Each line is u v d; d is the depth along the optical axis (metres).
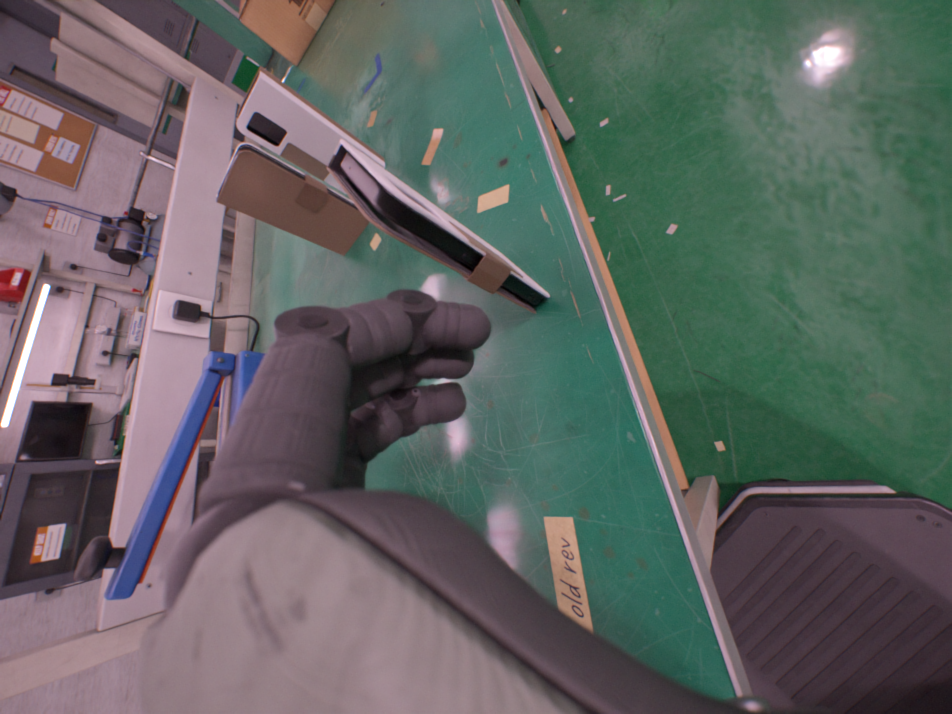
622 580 0.207
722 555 0.583
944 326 0.618
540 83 1.001
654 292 0.957
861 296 0.695
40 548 1.465
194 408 0.509
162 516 0.441
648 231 0.995
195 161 0.751
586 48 1.244
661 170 0.999
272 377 0.055
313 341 0.064
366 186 0.160
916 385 0.629
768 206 0.820
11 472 1.471
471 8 0.408
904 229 0.670
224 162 0.807
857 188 0.724
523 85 0.330
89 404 2.033
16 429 1.852
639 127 1.064
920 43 0.694
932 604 0.437
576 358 0.250
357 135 0.554
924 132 0.672
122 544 0.472
